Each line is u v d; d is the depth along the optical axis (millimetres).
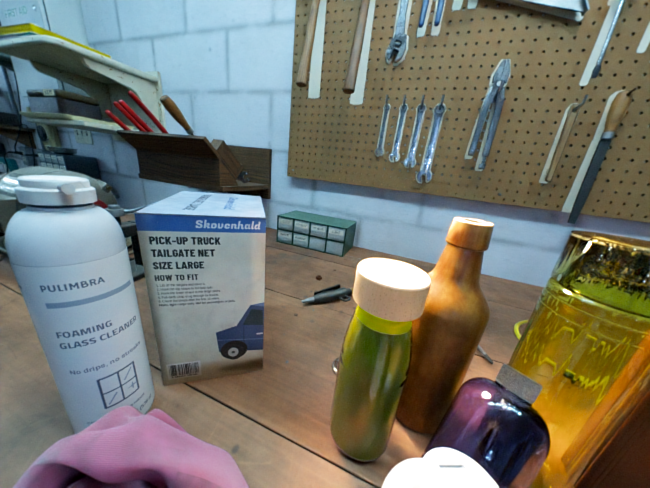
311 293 519
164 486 154
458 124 654
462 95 633
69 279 167
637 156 546
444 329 211
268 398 278
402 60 661
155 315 246
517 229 691
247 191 889
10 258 157
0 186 504
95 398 202
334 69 731
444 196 738
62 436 221
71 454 138
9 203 476
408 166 729
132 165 1233
